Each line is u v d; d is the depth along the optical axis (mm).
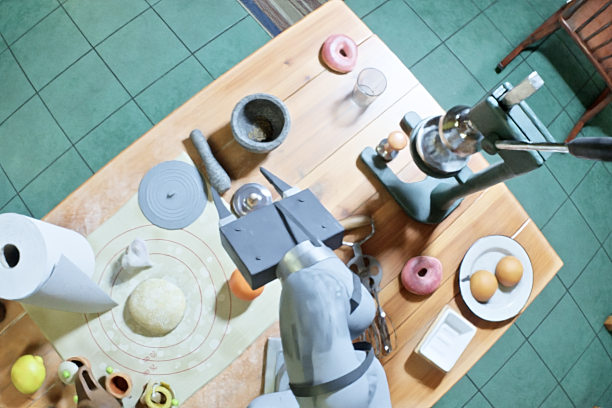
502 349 2002
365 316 556
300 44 1150
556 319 2054
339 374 480
